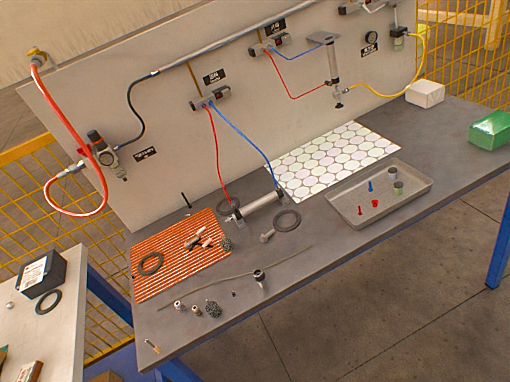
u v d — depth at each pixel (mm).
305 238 909
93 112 914
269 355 1508
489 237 1604
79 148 917
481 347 1279
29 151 1008
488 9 3525
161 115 990
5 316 1050
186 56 913
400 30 1086
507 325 1307
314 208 984
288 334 1555
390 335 1412
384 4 1051
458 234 1667
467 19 2951
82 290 1058
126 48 862
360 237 855
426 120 1132
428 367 1283
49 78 833
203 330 794
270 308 1685
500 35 2817
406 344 1367
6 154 988
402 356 1339
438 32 3486
